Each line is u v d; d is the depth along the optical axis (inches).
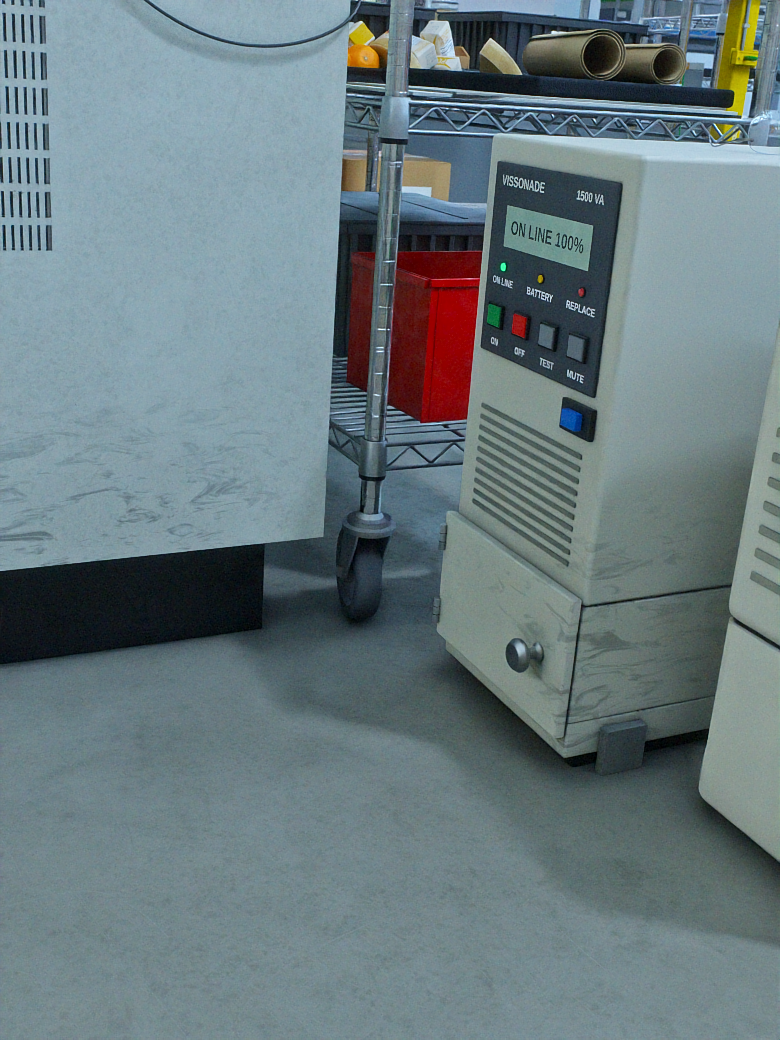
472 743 49.98
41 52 43.98
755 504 41.99
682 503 45.81
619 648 46.98
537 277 45.98
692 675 49.22
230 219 48.75
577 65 57.72
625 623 46.66
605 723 48.04
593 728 47.86
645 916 40.25
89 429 49.22
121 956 36.86
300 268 50.72
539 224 45.48
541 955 38.13
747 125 59.25
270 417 52.45
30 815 43.31
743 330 44.20
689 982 37.41
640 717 48.77
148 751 47.80
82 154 45.51
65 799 44.37
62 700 51.10
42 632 53.98
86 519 50.47
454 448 89.35
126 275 47.74
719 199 41.76
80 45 44.20
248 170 48.38
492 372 49.96
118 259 47.40
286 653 56.52
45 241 46.01
